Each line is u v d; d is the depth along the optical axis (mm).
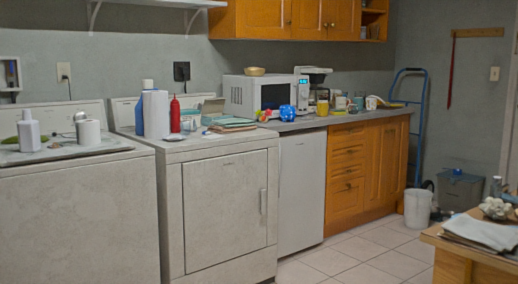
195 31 2929
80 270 1870
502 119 3657
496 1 3589
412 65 4226
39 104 2224
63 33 2421
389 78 4350
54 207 1766
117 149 1914
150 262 2077
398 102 4389
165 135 2227
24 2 2282
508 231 1179
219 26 2869
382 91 4310
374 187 3463
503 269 1060
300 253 3053
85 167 1820
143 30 2703
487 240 1112
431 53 4066
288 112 2769
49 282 1796
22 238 1707
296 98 3007
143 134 2303
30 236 1725
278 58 3415
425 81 3934
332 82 3840
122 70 2657
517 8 3461
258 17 2837
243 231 2380
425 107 4173
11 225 1676
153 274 2097
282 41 3415
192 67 2954
